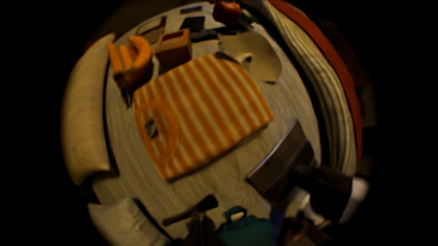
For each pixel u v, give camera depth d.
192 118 0.141
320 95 0.174
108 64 0.167
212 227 0.164
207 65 0.152
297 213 0.188
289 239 0.165
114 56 0.104
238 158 0.183
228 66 0.154
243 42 0.161
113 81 0.167
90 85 0.089
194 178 0.173
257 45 0.163
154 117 0.134
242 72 0.153
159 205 0.158
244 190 0.179
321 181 0.076
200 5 0.224
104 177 0.140
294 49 0.180
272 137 0.193
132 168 0.159
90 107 0.093
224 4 0.116
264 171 0.174
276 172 0.176
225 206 0.173
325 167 0.095
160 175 0.131
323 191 0.066
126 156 0.159
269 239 0.125
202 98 0.146
